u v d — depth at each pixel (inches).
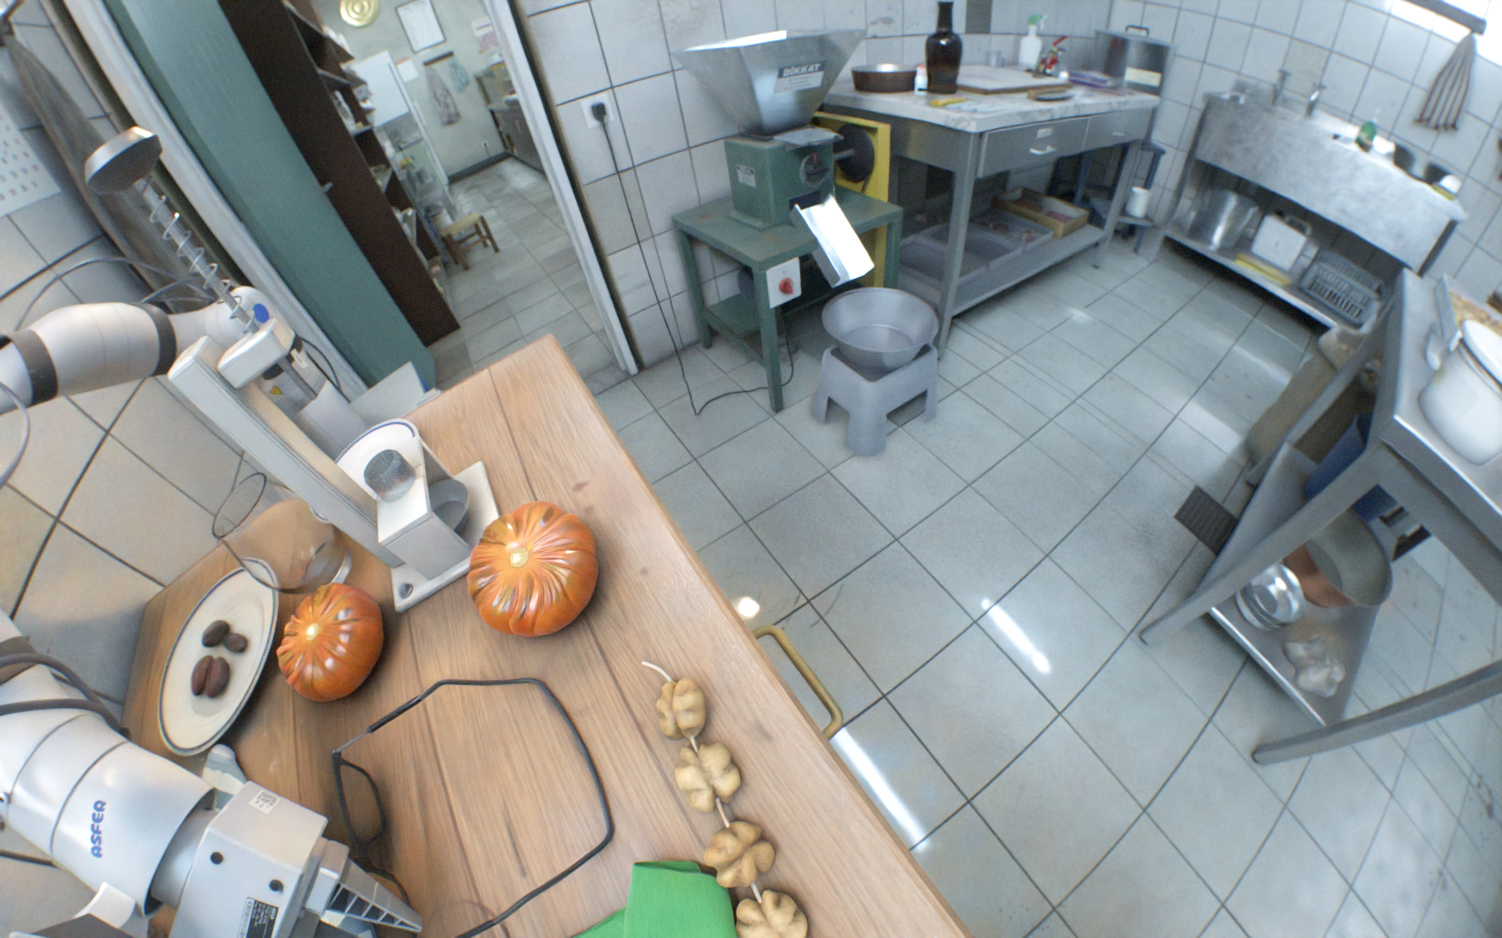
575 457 15.46
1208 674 32.84
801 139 40.52
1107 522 44.59
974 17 53.57
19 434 10.49
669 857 8.25
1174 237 67.02
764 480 55.86
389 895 7.00
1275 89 42.14
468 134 206.52
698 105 48.47
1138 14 56.81
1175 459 47.26
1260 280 55.85
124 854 3.67
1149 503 44.72
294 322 40.42
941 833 31.59
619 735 9.96
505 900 7.91
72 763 3.74
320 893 5.84
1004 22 55.75
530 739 10.13
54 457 12.40
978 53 58.65
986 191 83.05
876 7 47.29
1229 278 68.47
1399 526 25.78
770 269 45.94
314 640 10.49
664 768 9.40
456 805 9.28
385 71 149.76
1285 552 20.93
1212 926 20.76
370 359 55.03
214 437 26.12
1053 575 42.60
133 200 19.34
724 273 68.24
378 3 137.85
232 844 4.95
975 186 80.57
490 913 7.73
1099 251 71.49
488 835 8.81
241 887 4.83
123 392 18.15
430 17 155.40
